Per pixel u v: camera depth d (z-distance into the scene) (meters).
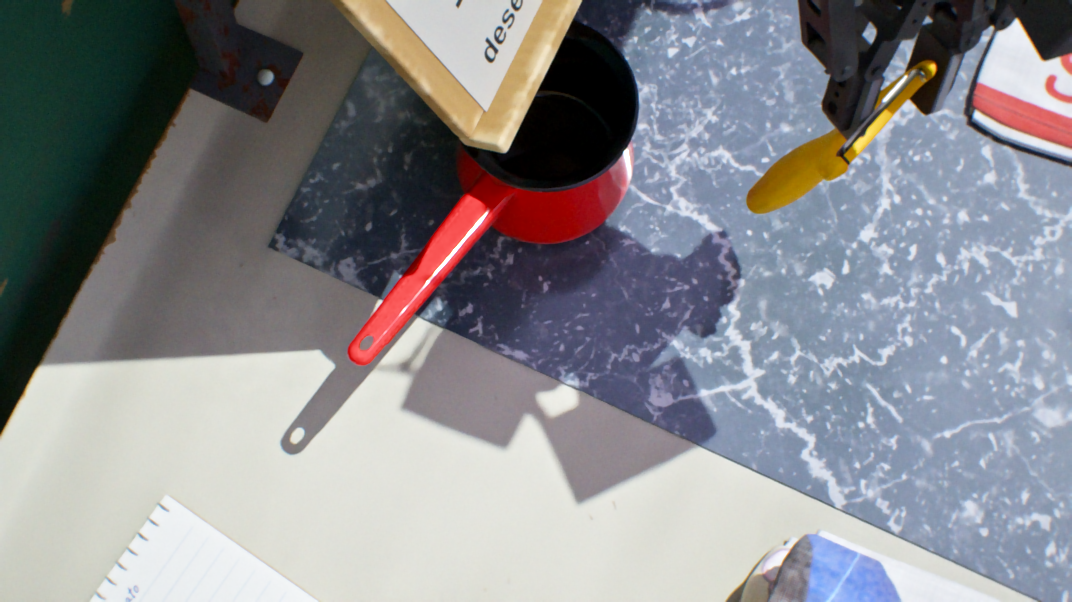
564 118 1.085
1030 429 1.038
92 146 1.083
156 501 1.031
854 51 0.827
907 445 1.036
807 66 1.094
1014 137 1.076
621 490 1.032
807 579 0.960
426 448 1.038
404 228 1.069
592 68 1.027
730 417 1.041
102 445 1.039
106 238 1.071
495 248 1.066
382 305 0.974
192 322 1.057
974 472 1.032
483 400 1.045
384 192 1.075
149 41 1.098
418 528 1.027
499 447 1.038
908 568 0.967
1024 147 1.081
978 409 1.041
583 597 1.017
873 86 0.856
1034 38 0.744
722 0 1.105
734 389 1.045
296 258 1.065
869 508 1.027
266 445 1.039
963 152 1.080
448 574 1.021
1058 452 1.035
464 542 1.025
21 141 0.986
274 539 1.026
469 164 1.030
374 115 1.087
